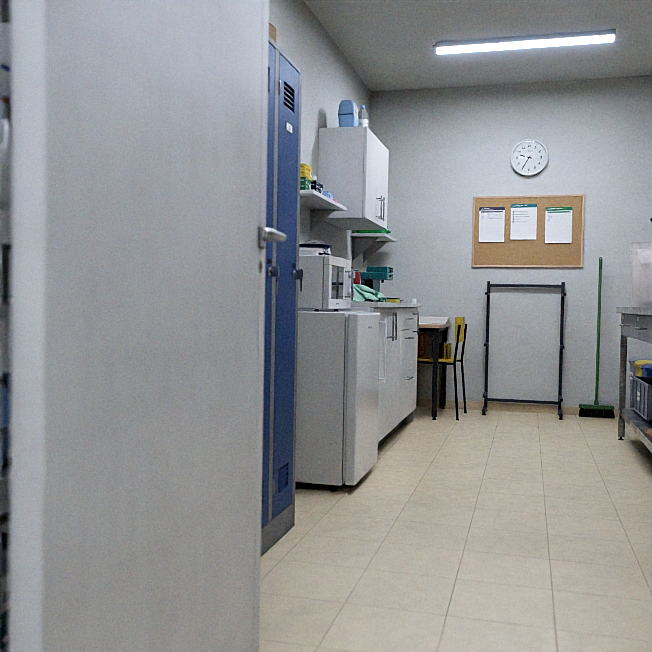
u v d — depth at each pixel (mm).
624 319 4944
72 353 964
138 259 1154
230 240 1611
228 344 1615
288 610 2197
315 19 4927
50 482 920
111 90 1055
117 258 1084
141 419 1179
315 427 3568
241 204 1686
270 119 2619
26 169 898
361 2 4688
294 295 2939
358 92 6183
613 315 6190
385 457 4395
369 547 2773
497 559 2671
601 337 6218
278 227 2731
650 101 6077
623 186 6144
